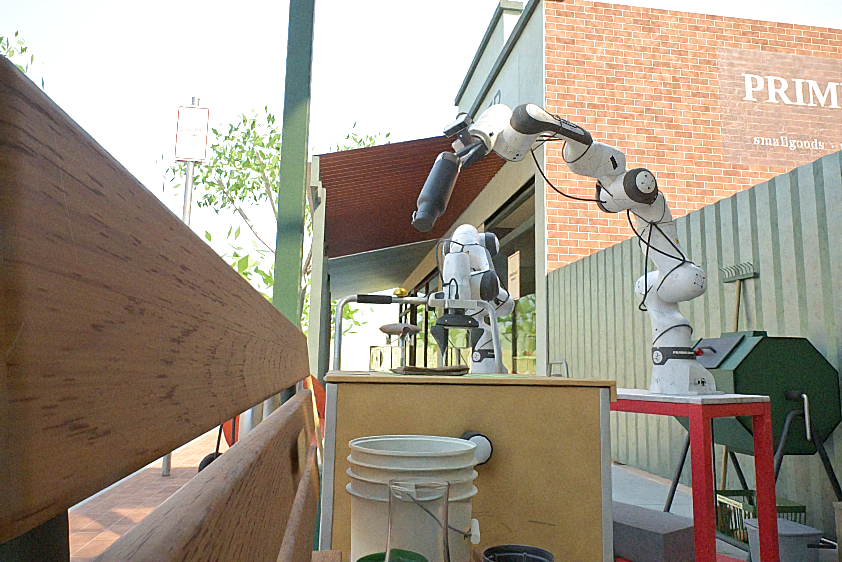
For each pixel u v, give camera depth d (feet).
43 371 0.303
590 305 17.683
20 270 0.293
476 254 6.787
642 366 14.569
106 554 0.491
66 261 0.343
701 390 5.854
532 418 3.969
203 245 0.741
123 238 0.445
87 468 0.344
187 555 0.537
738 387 8.299
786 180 10.094
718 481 11.473
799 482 9.507
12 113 0.301
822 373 8.518
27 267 0.298
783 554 7.064
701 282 5.732
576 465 3.968
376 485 2.806
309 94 6.977
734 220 11.365
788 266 9.948
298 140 6.868
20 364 0.285
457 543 2.831
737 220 11.236
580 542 3.901
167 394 0.520
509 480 3.889
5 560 0.430
